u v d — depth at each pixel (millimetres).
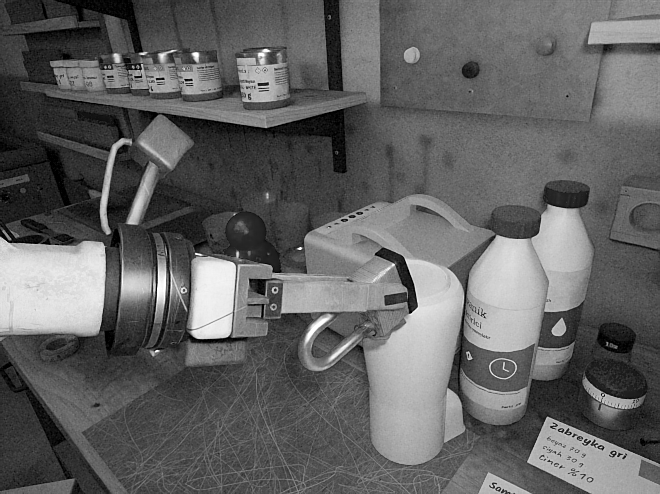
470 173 729
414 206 679
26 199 2008
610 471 463
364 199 906
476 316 477
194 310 222
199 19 1046
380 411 470
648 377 578
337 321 654
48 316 202
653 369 590
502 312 452
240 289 231
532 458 482
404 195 835
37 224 1148
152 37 1206
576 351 630
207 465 498
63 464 1362
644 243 550
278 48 773
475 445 502
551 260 507
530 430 515
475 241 587
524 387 499
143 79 919
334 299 274
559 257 503
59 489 517
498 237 453
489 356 482
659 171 557
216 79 814
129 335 214
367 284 291
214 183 1268
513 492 449
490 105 652
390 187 850
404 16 690
